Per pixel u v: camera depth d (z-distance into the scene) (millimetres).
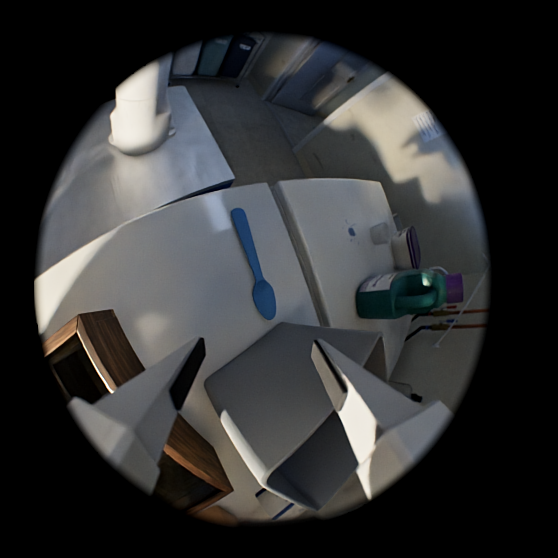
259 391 137
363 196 474
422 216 951
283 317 267
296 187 312
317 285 317
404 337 610
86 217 215
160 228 189
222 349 216
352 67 1045
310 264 313
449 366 394
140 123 205
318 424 82
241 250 243
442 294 212
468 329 431
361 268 403
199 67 962
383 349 131
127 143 233
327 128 1283
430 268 762
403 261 514
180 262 200
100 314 111
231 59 982
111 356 98
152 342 172
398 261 533
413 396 311
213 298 217
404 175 942
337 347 142
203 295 211
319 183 352
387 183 1105
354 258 388
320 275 317
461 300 177
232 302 229
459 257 750
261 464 68
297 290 286
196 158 351
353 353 123
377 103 778
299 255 326
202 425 185
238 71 1190
